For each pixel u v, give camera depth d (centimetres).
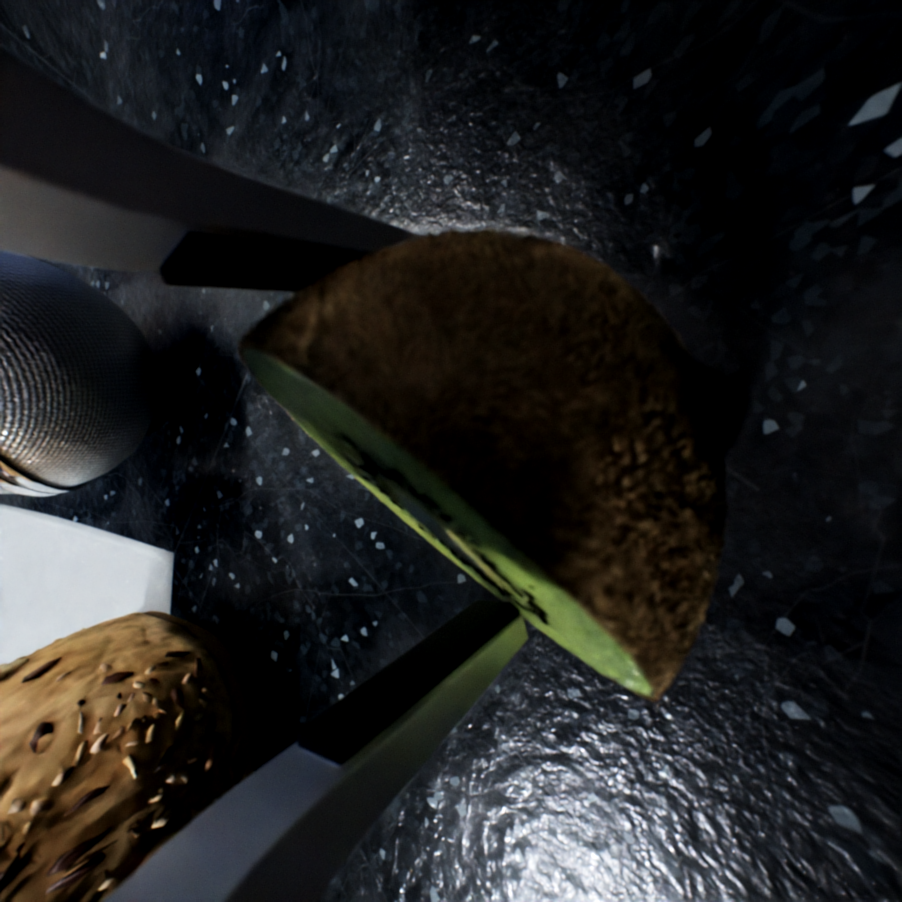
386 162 9.2
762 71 6.5
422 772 8.8
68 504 14.6
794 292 6.3
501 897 8.1
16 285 9.2
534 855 7.9
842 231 6.1
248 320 11.0
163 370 12.5
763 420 6.4
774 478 6.3
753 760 6.5
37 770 7.8
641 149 7.1
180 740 8.5
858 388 6.0
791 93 6.4
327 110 9.9
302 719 10.2
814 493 6.1
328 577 9.9
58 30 13.6
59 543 14.8
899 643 5.9
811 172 6.2
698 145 6.8
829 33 6.3
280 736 10.5
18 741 8.0
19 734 8.0
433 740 5.2
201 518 11.7
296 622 10.3
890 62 6.1
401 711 5.1
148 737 8.2
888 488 5.9
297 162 10.3
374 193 9.4
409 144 9.0
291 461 10.4
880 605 5.9
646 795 7.1
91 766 7.9
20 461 9.4
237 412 11.1
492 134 8.2
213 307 11.6
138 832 8.1
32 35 14.0
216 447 11.5
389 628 9.2
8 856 7.6
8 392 8.8
